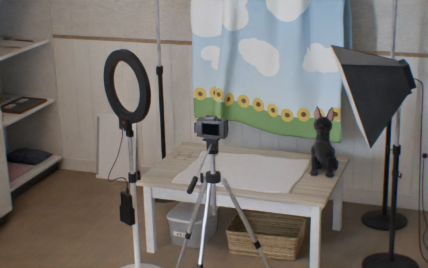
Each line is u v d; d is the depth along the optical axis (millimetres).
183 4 4340
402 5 3942
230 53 4046
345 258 3733
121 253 3835
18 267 3723
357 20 4041
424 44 3964
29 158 4740
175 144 4628
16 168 4631
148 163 4732
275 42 3982
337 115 3969
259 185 3614
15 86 4856
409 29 3966
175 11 4369
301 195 3502
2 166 4045
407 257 3698
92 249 3883
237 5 3996
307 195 3501
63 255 3829
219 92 4101
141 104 3221
